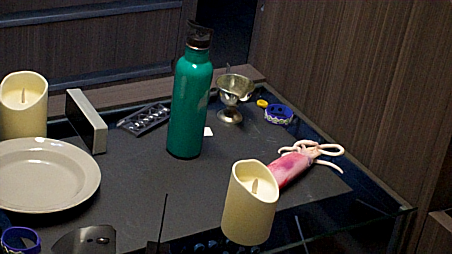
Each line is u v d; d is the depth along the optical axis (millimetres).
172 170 1732
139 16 3096
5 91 1718
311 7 1930
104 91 1955
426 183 1726
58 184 1627
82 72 3088
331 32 1887
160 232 1482
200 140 1761
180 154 1759
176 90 1702
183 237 1566
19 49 2911
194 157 1781
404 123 1748
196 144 1756
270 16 2062
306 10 1946
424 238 1758
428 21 1649
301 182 1760
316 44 1937
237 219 1548
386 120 1790
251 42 3440
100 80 3142
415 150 1735
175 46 3248
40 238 1477
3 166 1645
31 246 1488
